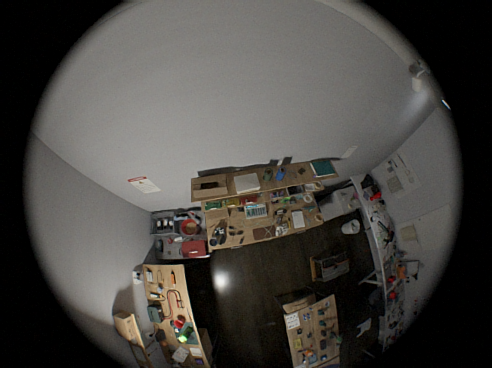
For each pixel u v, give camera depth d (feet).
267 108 1.988
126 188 3.168
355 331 3.341
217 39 0.919
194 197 2.975
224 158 3.030
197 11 0.557
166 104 1.536
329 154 3.663
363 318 3.745
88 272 1.436
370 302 3.441
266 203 5.369
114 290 1.971
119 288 2.188
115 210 3.169
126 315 1.628
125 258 3.003
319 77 1.464
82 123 1.077
